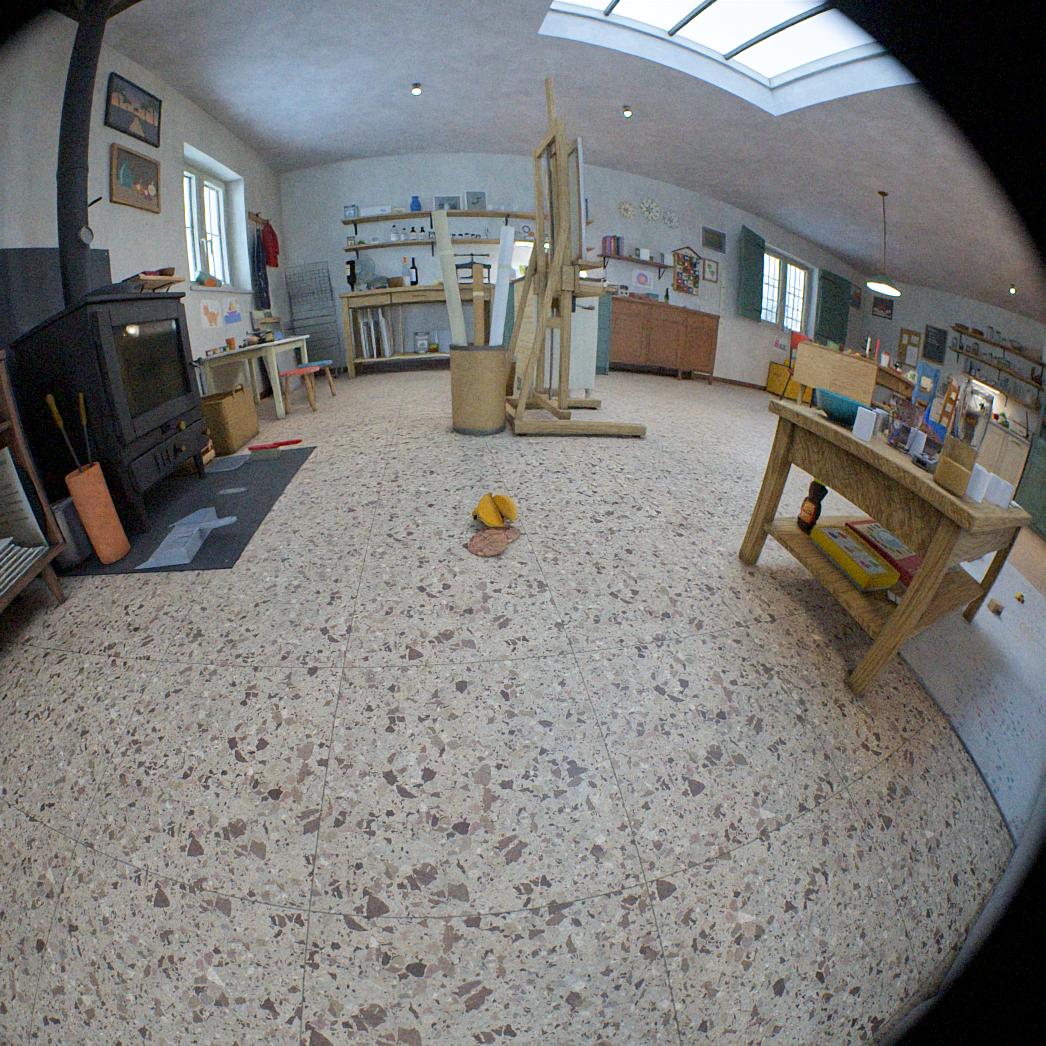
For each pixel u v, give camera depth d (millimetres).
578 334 1990
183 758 479
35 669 586
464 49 1039
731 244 3028
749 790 381
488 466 1386
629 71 1009
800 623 630
